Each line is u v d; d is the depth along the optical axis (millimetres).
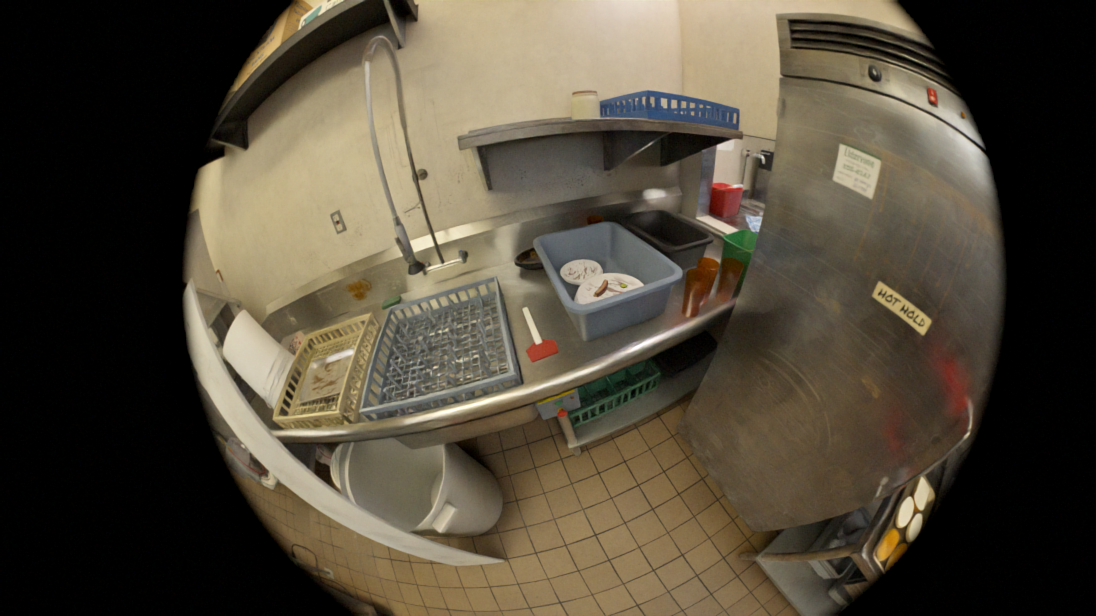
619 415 1124
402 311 815
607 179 1273
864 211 237
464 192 1005
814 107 250
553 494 962
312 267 741
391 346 709
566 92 939
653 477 1018
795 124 303
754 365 576
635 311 760
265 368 297
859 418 262
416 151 805
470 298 930
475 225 1076
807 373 411
